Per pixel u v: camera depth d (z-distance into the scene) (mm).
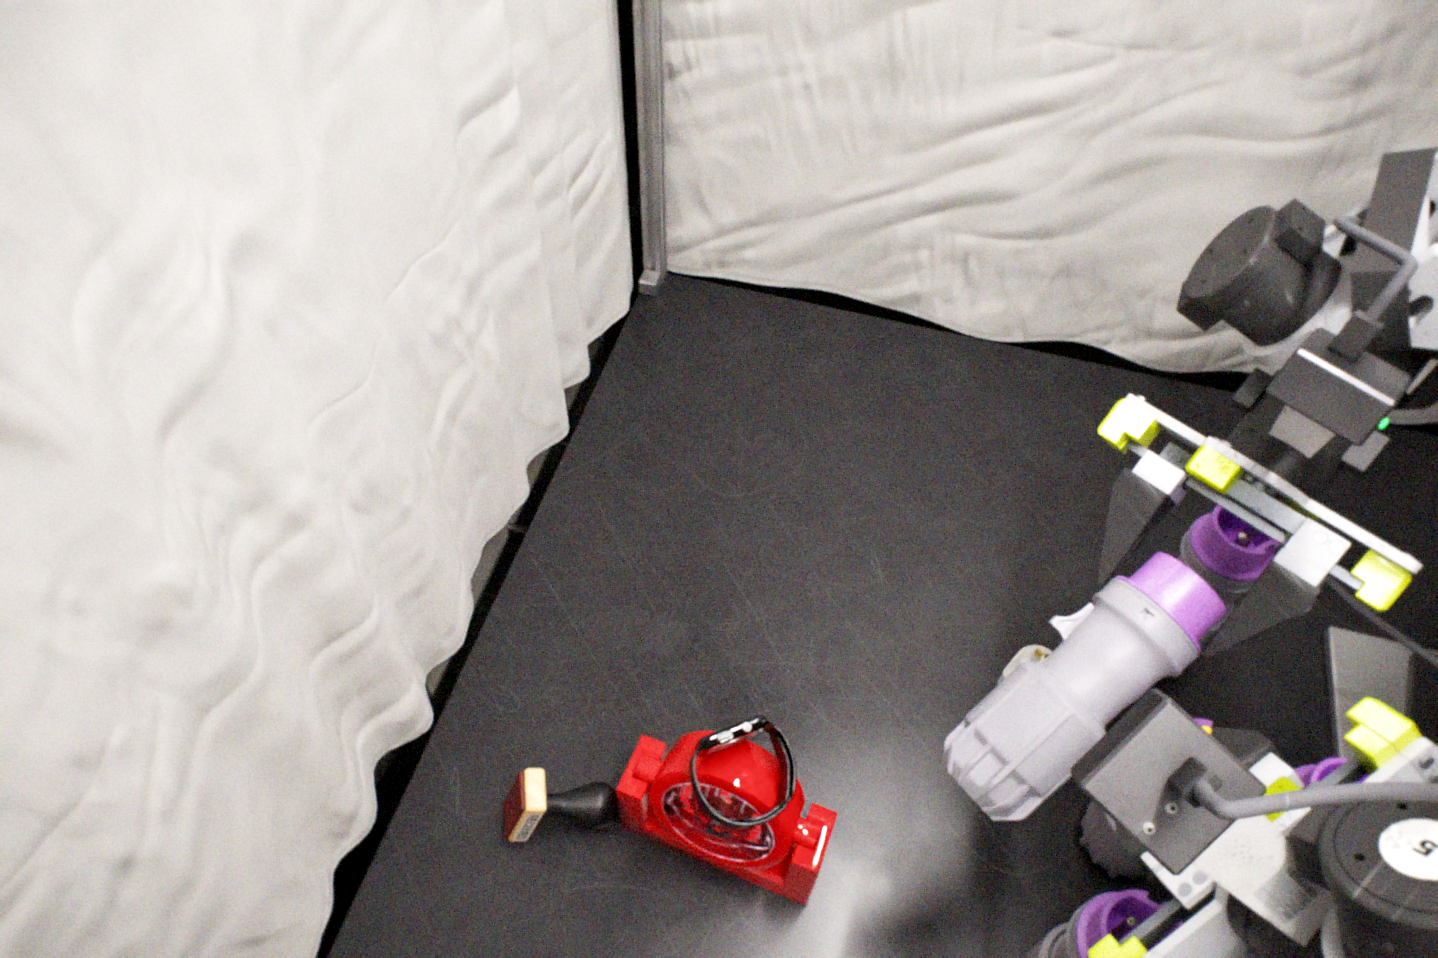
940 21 817
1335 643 826
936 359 1018
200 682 505
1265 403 544
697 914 707
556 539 884
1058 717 529
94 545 409
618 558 874
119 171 373
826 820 669
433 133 595
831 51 862
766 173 967
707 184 990
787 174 964
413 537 686
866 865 729
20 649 388
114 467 399
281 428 507
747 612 846
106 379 408
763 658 822
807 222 1005
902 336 1036
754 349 1021
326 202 506
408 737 771
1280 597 521
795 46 863
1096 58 793
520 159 708
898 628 841
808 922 705
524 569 866
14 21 322
